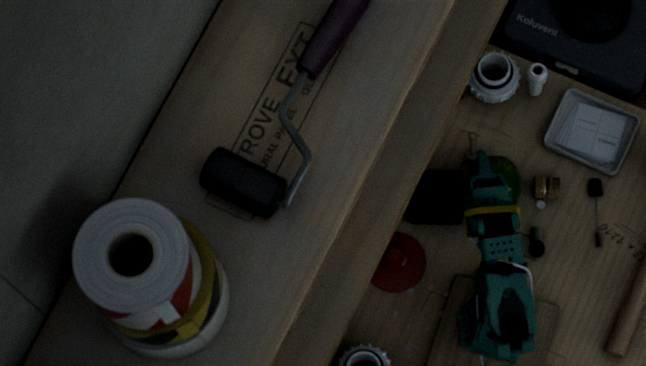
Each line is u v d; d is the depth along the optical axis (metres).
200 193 1.490
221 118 1.516
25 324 1.404
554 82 2.273
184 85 1.528
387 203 1.822
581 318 2.153
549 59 3.073
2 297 1.321
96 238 1.302
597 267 2.178
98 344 1.438
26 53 1.163
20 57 1.155
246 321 1.448
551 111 2.257
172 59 1.496
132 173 1.496
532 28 3.070
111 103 1.385
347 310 1.778
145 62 1.426
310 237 1.476
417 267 2.169
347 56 1.540
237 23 1.551
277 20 1.552
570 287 2.168
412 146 1.846
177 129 1.512
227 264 1.466
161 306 1.291
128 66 1.388
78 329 1.443
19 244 1.310
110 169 1.456
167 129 1.512
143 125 1.495
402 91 1.527
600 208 2.208
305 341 1.765
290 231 1.478
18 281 1.343
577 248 2.188
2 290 1.314
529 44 3.061
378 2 1.560
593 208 2.208
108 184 1.468
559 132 2.241
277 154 1.504
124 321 1.319
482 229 1.919
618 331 2.120
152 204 1.313
